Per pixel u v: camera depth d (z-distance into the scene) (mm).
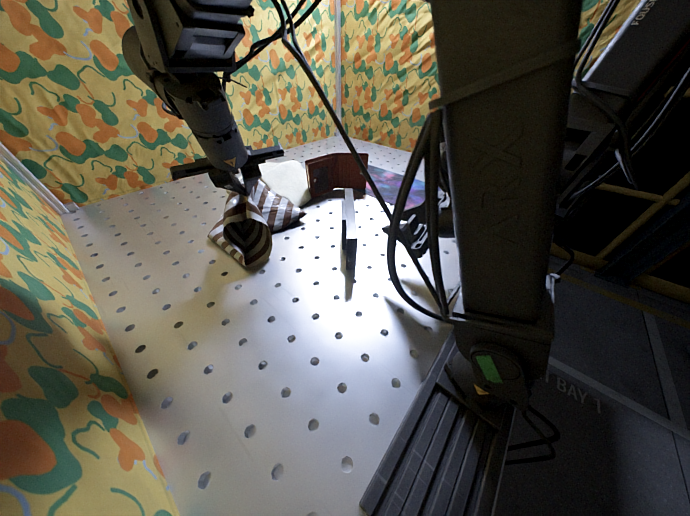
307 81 915
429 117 107
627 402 1011
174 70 205
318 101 998
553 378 1082
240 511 200
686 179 1184
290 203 547
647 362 1149
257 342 318
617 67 212
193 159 732
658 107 261
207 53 211
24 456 126
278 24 744
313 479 216
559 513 758
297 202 594
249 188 389
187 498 205
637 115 278
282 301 372
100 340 293
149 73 230
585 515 756
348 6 843
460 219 132
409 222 310
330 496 208
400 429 223
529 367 159
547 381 1071
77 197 575
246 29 685
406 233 355
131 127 592
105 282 395
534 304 136
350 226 403
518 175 104
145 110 598
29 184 499
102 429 189
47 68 463
